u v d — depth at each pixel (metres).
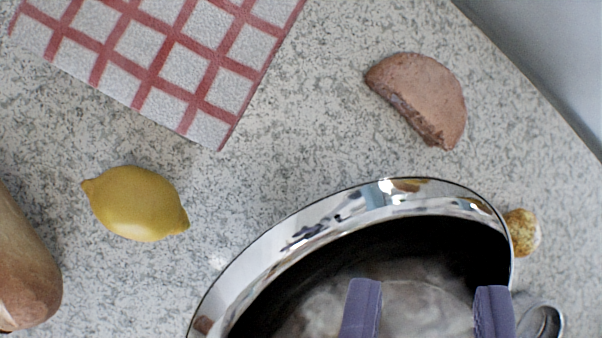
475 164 0.367
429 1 0.327
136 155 0.297
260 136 0.316
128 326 0.319
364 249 0.329
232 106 0.264
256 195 0.324
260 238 0.326
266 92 0.311
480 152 0.366
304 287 0.333
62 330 0.307
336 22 0.313
